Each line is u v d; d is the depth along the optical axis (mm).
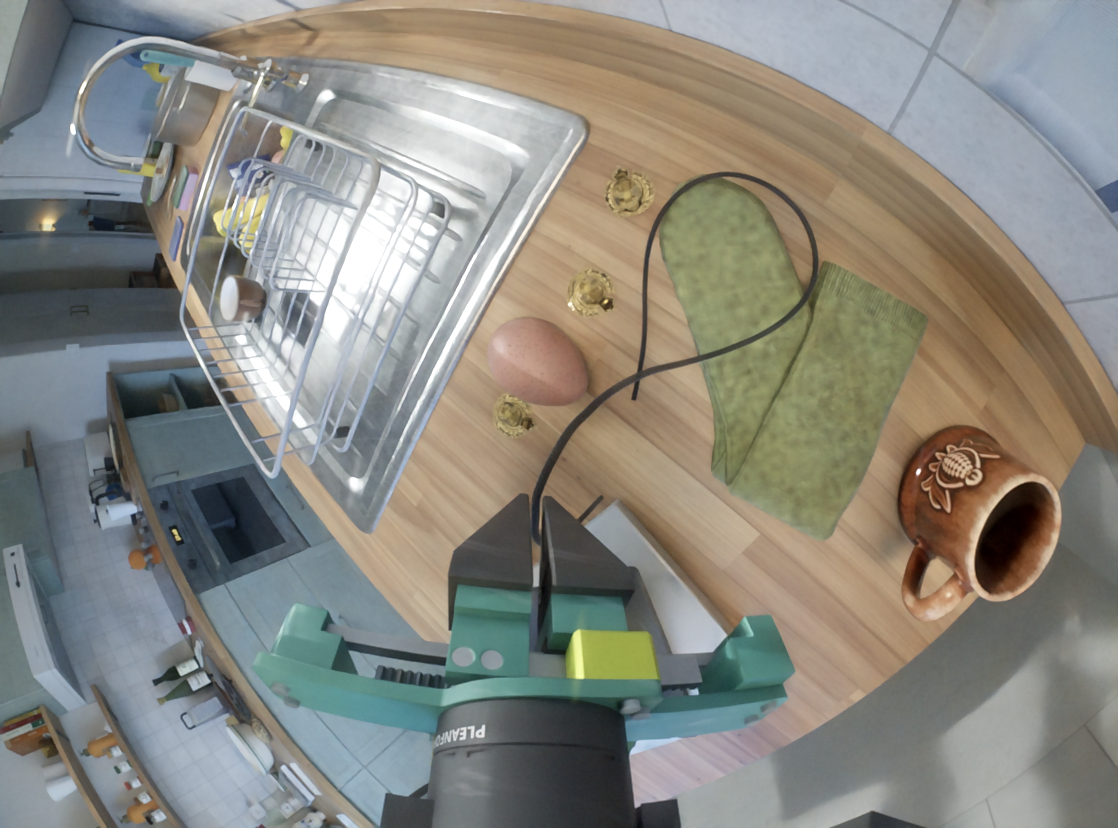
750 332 233
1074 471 158
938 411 188
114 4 240
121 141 788
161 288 2476
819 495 209
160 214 799
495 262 322
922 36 59
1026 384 146
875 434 199
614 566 128
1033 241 90
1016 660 235
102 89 571
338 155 407
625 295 281
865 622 224
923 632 199
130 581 1401
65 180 675
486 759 72
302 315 432
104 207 4095
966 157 97
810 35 110
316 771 933
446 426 376
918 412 196
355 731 1144
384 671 115
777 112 178
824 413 208
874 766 357
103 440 1640
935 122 97
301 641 103
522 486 346
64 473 1460
